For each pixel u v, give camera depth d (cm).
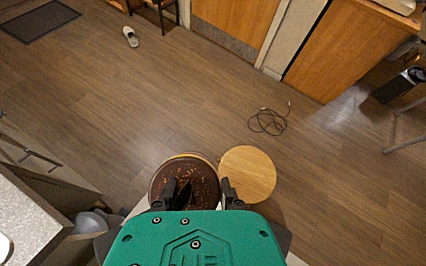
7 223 28.6
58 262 34.7
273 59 165.4
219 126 146.9
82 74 149.9
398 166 155.0
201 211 12.7
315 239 119.8
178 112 147.2
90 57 158.7
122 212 106.9
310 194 132.9
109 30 176.2
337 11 117.0
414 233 131.3
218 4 156.1
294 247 115.9
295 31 138.0
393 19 105.5
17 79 139.5
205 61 176.5
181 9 180.5
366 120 173.0
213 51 184.3
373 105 183.3
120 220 96.7
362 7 108.9
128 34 175.6
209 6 162.1
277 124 156.0
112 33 175.0
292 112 164.2
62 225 29.6
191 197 18.6
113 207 111.2
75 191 77.8
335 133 160.8
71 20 173.9
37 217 29.5
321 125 162.5
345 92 185.8
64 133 126.6
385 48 117.5
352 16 114.8
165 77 160.9
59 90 140.5
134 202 114.1
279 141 148.9
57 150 121.0
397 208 137.9
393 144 164.8
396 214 135.7
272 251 10.1
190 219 11.9
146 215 12.1
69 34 166.7
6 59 145.8
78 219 74.6
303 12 126.3
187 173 20.6
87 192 86.1
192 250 9.8
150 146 131.4
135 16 190.5
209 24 175.7
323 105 173.5
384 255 121.7
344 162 149.0
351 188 139.7
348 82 145.6
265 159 90.6
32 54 151.4
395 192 143.7
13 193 30.5
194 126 143.7
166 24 192.0
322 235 121.6
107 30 175.8
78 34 168.1
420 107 192.2
